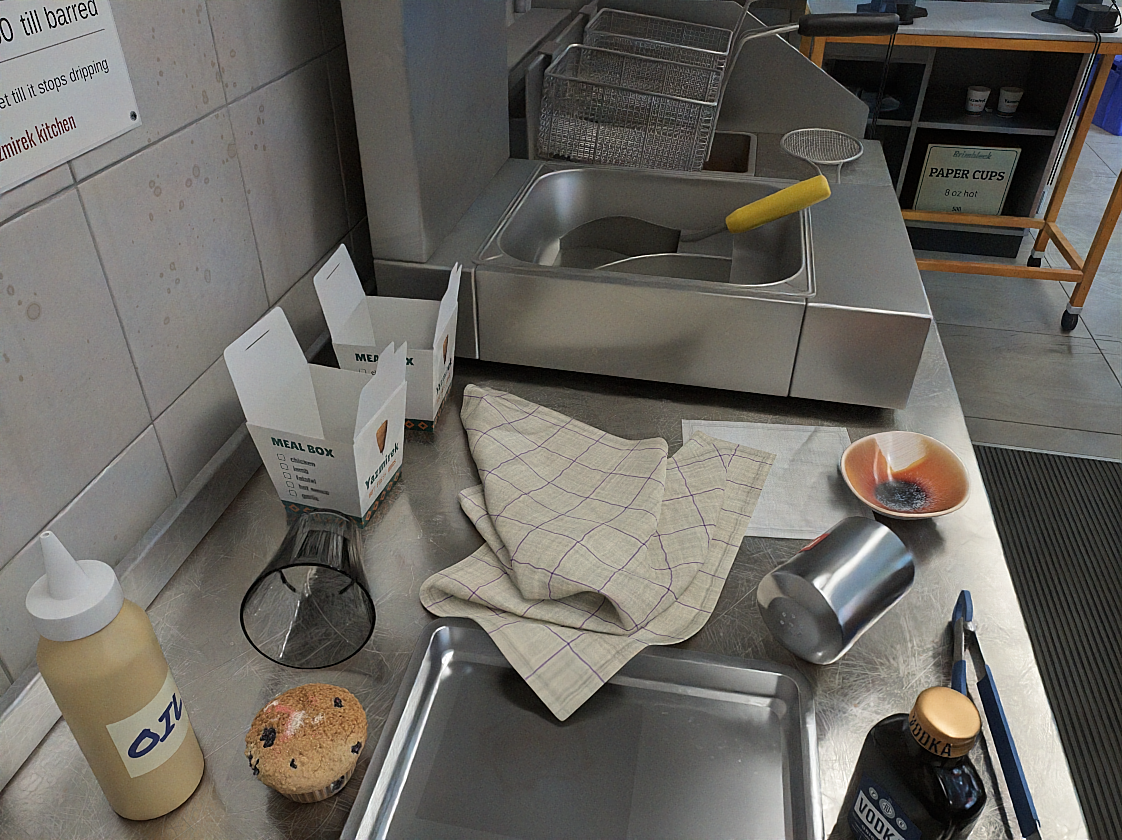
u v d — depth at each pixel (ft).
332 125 3.092
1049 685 5.565
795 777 1.780
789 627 1.894
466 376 3.104
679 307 2.826
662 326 2.879
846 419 2.895
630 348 2.954
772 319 2.779
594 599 2.212
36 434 1.900
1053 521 6.855
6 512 1.844
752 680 1.943
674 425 2.862
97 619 1.461
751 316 2.789
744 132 5.416
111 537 2.191
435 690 1.979
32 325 1.850
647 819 1.729
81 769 1.828
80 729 1.560
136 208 2.127
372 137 2.719
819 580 1.837
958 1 9.324
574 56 4.706
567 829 1.712
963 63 11.183
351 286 2.790
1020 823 1.710
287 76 2.748
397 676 2.028
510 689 1.984
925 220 10.408
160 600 2.219
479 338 3.064
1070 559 6.516
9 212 1.753
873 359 2.782
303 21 2.802
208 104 2.359
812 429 2.842
